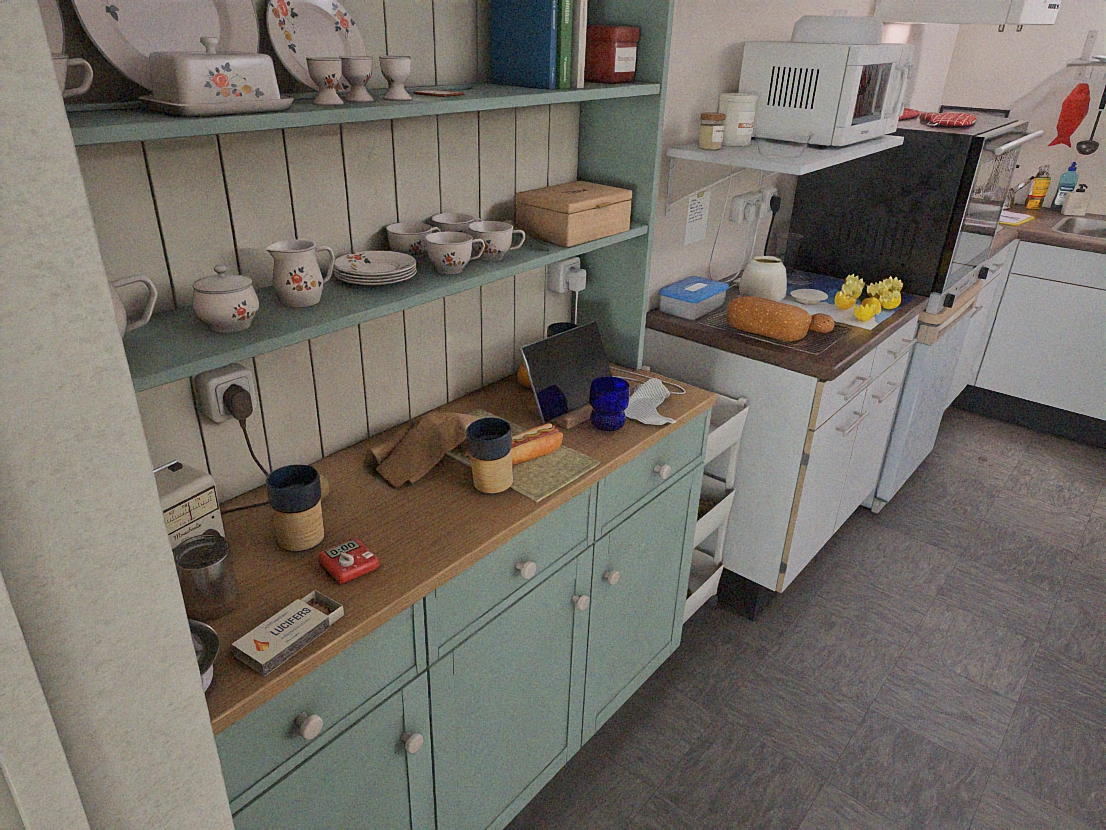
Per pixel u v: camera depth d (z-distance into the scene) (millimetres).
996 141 2489
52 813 468
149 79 1040
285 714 1094
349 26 1280
